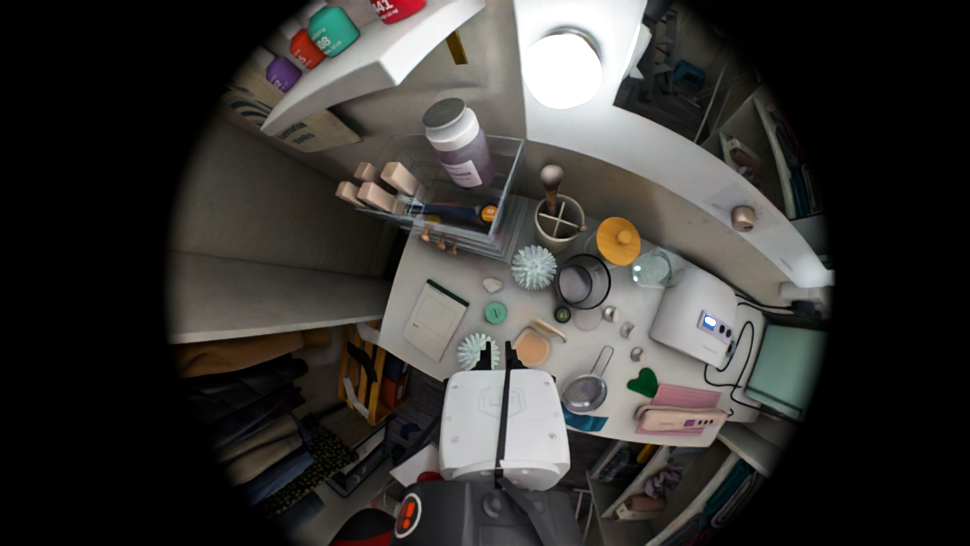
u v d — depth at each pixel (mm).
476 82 149
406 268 422
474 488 56
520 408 132
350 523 141
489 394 149
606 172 229
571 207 291
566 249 365
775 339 220
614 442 912
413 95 180
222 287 207
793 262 78
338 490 669
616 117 106
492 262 388
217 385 125
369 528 147
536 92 75
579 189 303
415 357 406
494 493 59
